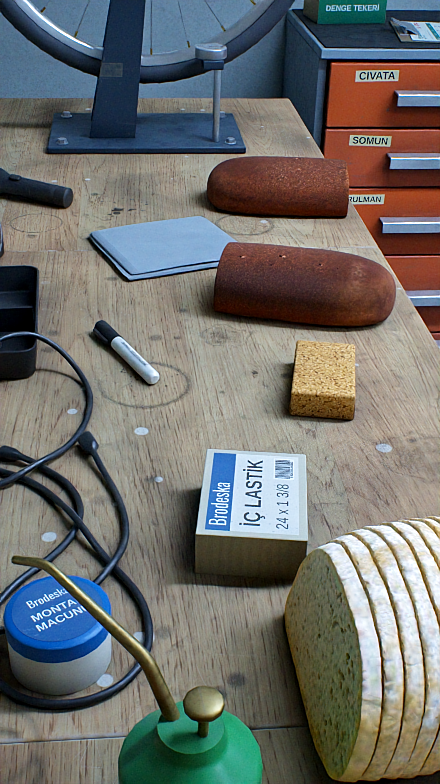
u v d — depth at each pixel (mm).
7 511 817
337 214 1422
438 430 942
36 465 856
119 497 827
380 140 2074
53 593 669
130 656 681
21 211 1421
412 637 574
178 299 1179
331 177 1415
